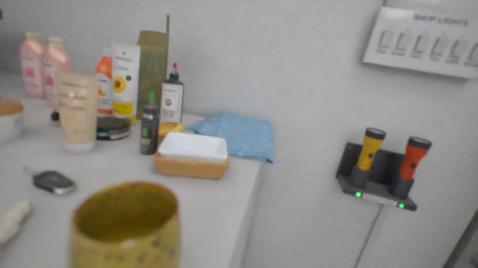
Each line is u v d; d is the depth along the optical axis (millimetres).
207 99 734
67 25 777
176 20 686
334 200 729
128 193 204
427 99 593
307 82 649
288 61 646
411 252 718
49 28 797
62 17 773
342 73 622
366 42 589
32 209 259
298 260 824
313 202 748
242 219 304
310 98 660
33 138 414
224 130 551
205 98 734
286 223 793
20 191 283
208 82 717
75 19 764
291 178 742
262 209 800
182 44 703
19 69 878
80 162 365
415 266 727
